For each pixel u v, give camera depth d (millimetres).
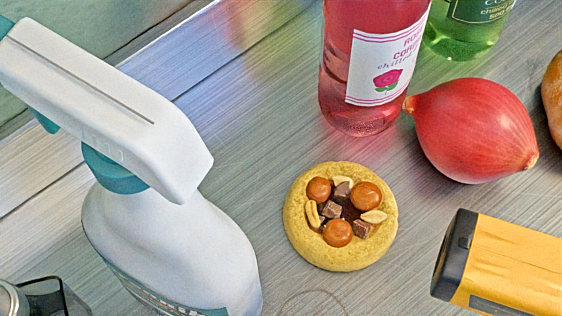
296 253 534
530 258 376
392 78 492
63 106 280
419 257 533
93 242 427
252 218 545
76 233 541
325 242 522
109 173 313
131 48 507
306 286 525
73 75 281
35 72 283
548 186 554
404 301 521
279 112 578
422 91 585
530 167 514
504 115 500
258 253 535
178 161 289
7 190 524
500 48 600
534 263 375
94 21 474
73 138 530
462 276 375
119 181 316
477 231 382
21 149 499
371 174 541
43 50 287
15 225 543
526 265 375
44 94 281
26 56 285
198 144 296
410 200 550
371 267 530
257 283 452
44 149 516
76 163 557
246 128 573
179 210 367
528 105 580
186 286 402
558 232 540
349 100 517
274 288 525
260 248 536
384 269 530
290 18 608
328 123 574
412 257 533
